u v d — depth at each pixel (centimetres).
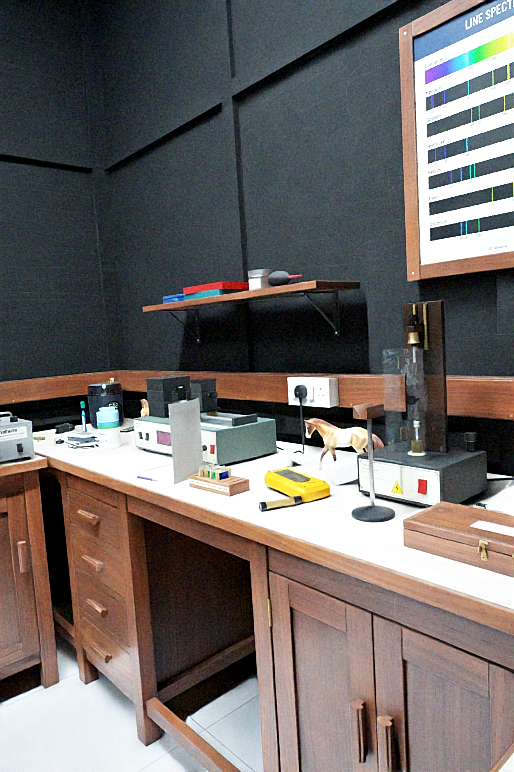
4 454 188.0
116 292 282.5
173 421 148.2
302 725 114.4
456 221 140.0
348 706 103.9
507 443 137.9
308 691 111.9
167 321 252.7
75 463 182.7
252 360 210.3
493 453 140.9
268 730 121.7
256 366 209.8
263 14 187.4
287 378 185.7
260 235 200.3
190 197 229.3
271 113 189.6
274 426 177.8
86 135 272.0
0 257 247.4
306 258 184.8
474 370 144.9
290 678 114.6
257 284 180.7
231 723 177.3
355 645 99.9
